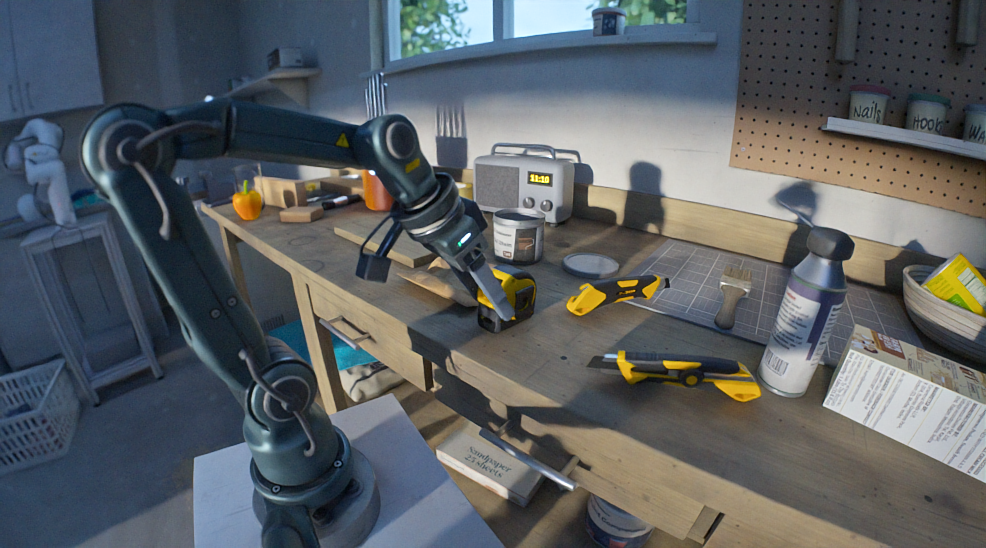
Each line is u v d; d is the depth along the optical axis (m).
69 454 1.100
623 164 0.875
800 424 0.290
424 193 0.336
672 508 0.350
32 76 1.251
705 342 0.432
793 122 0.583
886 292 0.532
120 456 1.154
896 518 0.181
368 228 0.838
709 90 0.689
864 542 0.177
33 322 1.386
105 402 1.421
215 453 0.461
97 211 1.543
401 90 1.313
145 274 1.843
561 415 0.349
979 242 0.409
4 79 1.145
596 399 0.352
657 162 0.818
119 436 1.247
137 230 0.190
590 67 0.847
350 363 1.341
